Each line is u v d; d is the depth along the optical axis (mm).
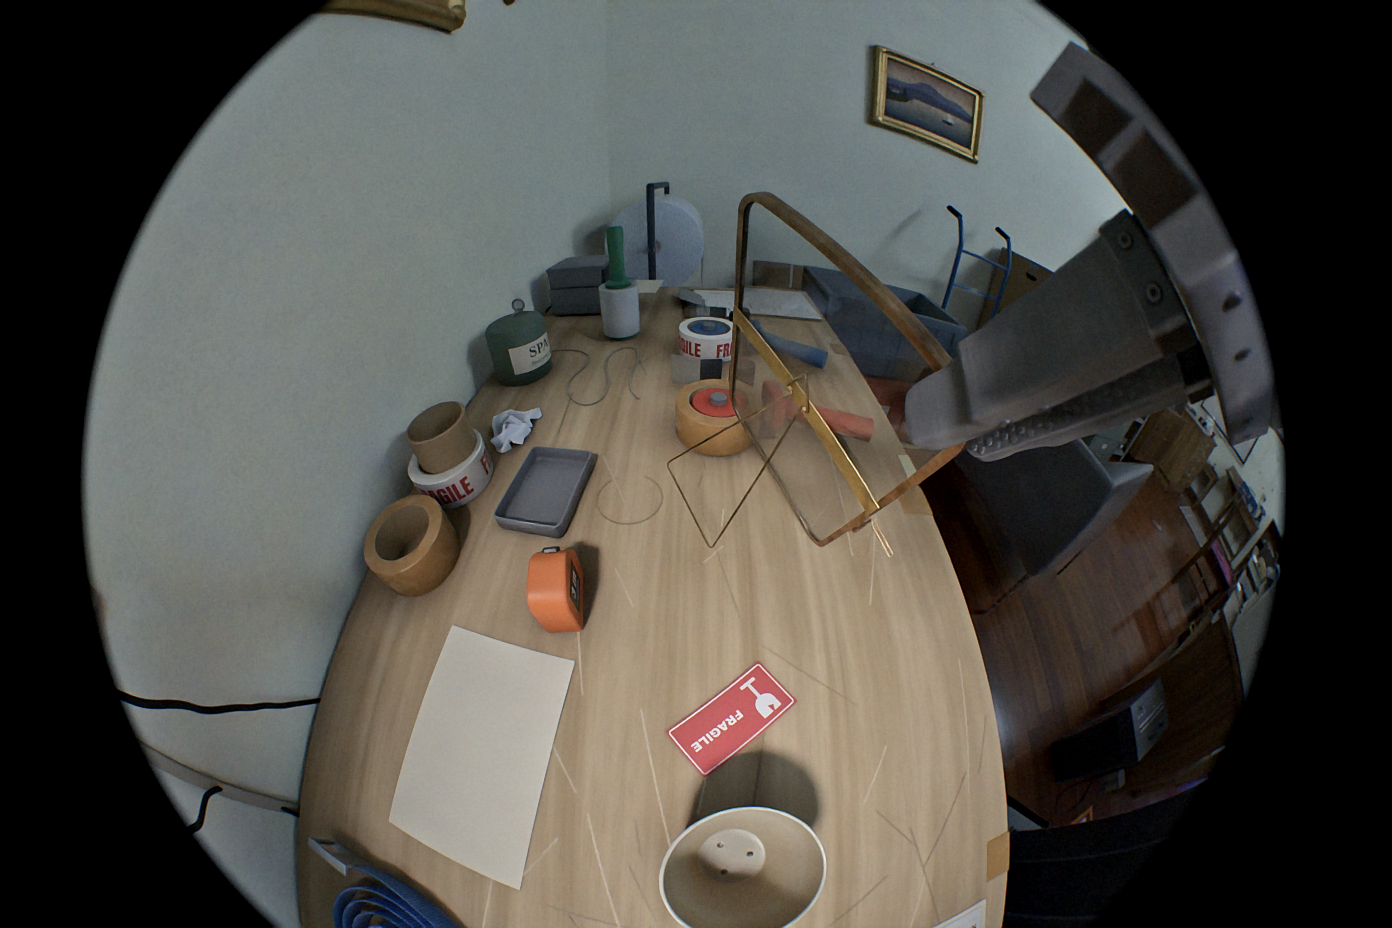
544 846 178
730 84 916
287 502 230
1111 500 552
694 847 178
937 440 103
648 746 245
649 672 290
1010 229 1135
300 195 145
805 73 826
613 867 171
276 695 169
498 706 257
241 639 145
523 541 380
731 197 1338
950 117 793
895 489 168
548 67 492
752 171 1235
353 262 266
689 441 469
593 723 257
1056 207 906
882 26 513
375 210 266
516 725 248
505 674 278
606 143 1130
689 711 267
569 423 522
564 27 440
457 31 180
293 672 203
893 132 962
